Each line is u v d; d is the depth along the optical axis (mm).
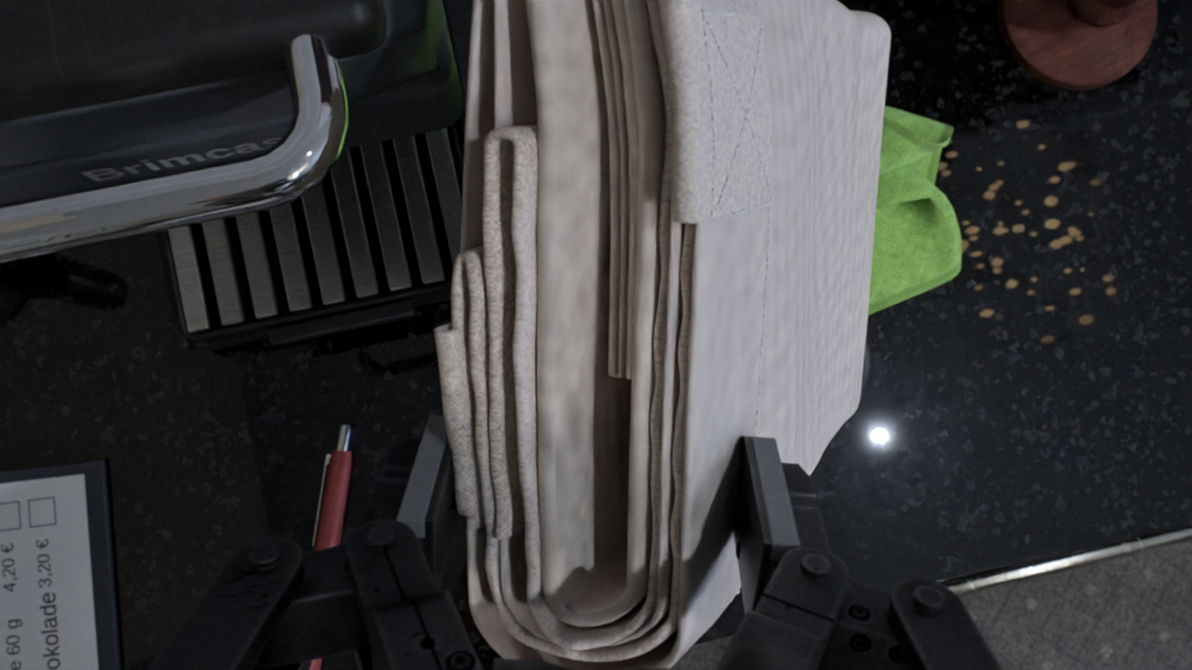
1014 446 464
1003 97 478
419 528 180
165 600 433
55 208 186
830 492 457
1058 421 467
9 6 190
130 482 436
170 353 442
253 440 441
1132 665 1332
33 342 438
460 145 436
